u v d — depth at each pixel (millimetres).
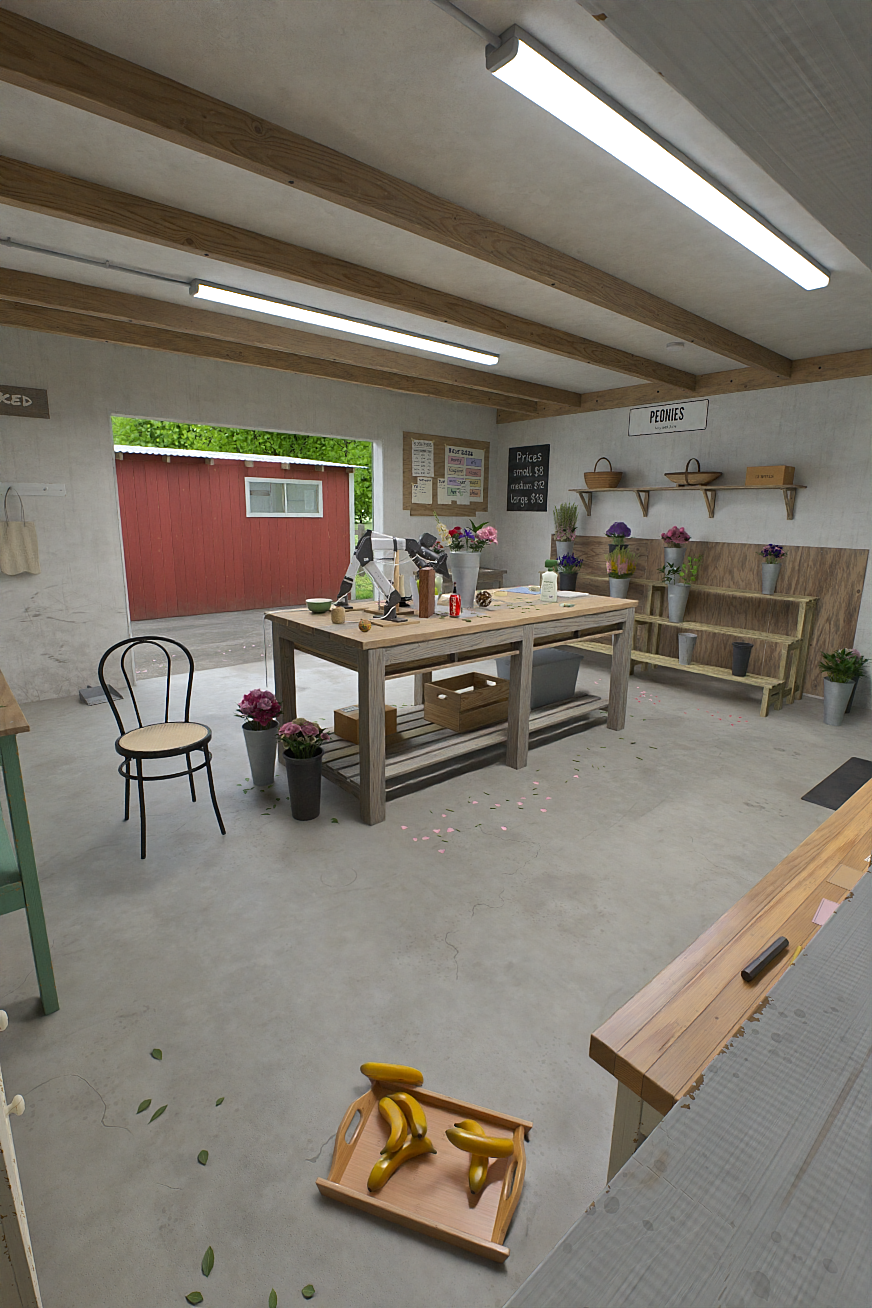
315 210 2512
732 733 4141
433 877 2457
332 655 2912
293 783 2844
